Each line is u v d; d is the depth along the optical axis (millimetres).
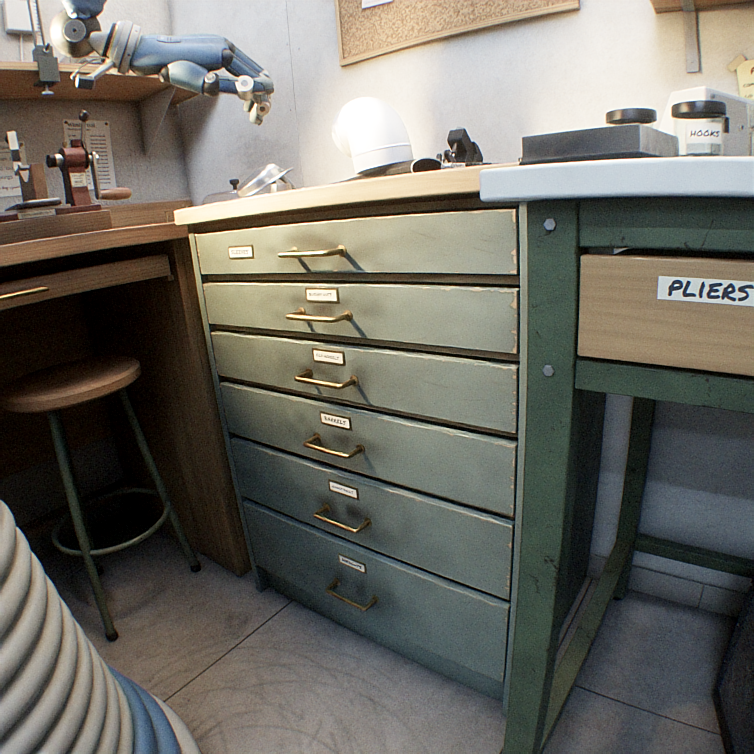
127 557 1395
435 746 804
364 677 967
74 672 520
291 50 1236
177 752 647
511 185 354
